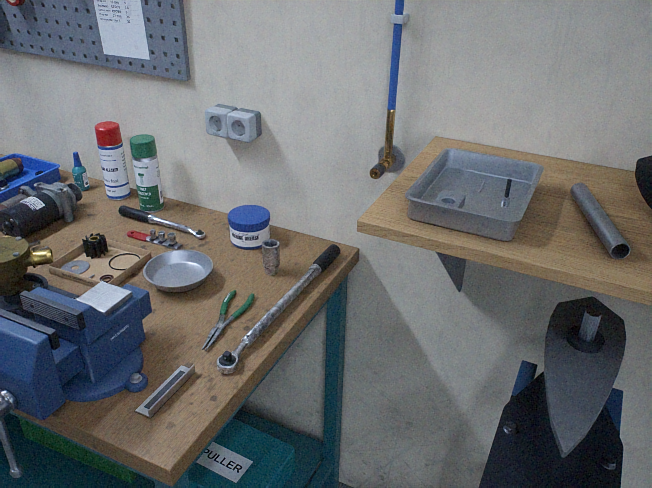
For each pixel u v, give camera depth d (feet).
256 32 4.495
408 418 5.622
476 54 3.875
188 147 5.298
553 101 3.801
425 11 3.893
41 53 5.482
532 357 4.725
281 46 4.456
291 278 4.554
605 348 3.208
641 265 2.839
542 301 4.466
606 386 2.966
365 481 6.314
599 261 2.862
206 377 3.639
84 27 5.125
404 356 5.299
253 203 5.263
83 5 5.023
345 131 4.543
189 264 4.597
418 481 5.954
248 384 3.662
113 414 3.380
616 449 3.219
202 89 4.948
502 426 3.335
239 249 4.896
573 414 2.806
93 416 3.365
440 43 3.943
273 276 4.573
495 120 4.012
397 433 5.778
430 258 4.722
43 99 5.827
